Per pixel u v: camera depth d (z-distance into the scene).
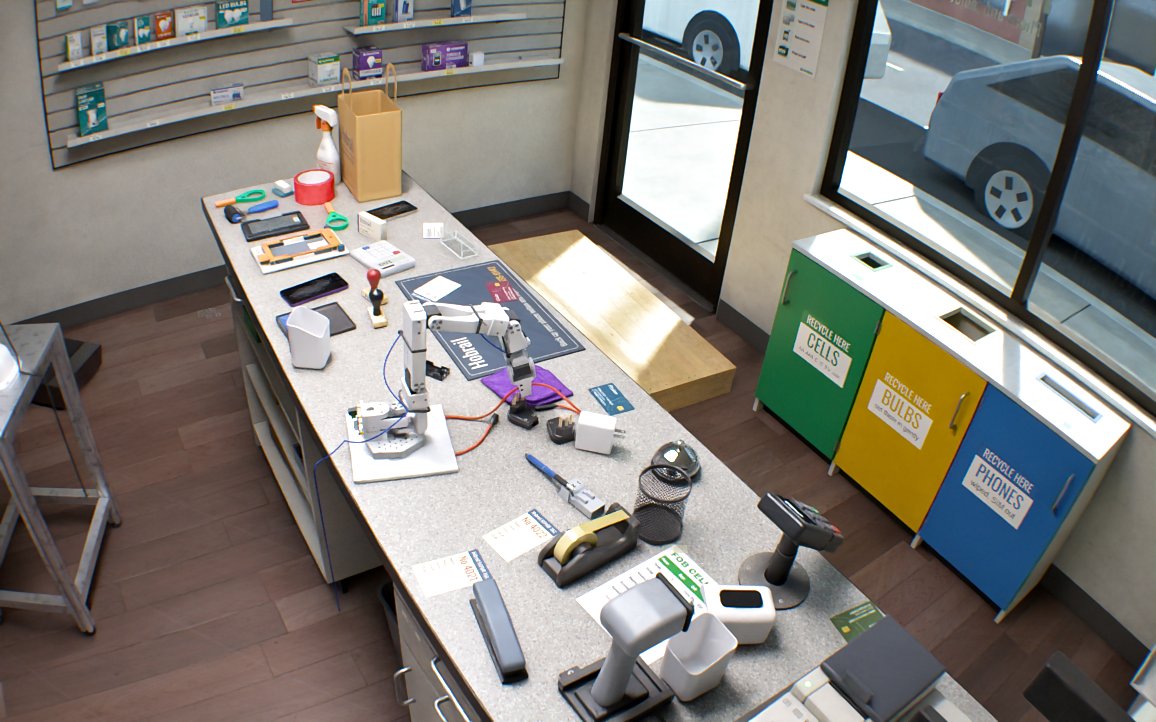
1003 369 2.123
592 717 0.965
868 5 2.481
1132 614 2.033
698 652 1.064
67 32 2.448
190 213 3.196
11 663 1.748
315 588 2.194
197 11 2.633
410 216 2.096
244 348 2.423
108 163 2.851
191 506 2.380
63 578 1.753
